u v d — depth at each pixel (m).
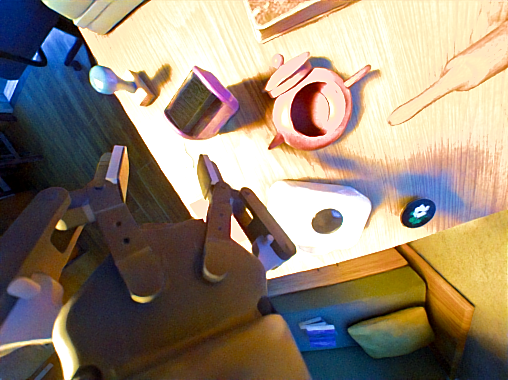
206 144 0.215
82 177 1.254
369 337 0.700
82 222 0.072
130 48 0.179
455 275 0.557
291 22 0.139
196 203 0.236
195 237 0.075
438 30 0.126
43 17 0.409
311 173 0.208
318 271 0.999
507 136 0.147
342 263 0.962
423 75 0.143
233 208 0.117
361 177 0.198
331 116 0.171
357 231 0.189
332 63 0.156
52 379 1.130
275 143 0.162
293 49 0.157
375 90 0.158
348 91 0.135
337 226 0.191
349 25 0.139
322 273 0.972
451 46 0.128
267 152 0.206
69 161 1.210
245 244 0.275
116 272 0.053
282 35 0.153
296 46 0.155
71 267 1.450
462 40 0.125
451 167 0.172
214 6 0.151
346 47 0.148
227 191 0.107
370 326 0.705
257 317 0.060
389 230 0.220
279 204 0.192
